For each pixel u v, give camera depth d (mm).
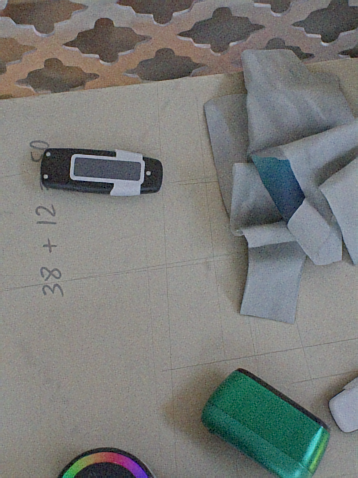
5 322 771
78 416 746
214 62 1044
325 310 775
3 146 824
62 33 964
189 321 772
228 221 801
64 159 796
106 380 755
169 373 757
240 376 719
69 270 786
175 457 735
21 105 838
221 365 760
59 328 770
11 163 819
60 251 792
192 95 841
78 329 769
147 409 748
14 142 825
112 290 780
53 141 826
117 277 784
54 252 791
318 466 733
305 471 694
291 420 704
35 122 832
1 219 801
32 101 839
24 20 1063
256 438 698
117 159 799
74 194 809
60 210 804
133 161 798
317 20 1159
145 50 1008
